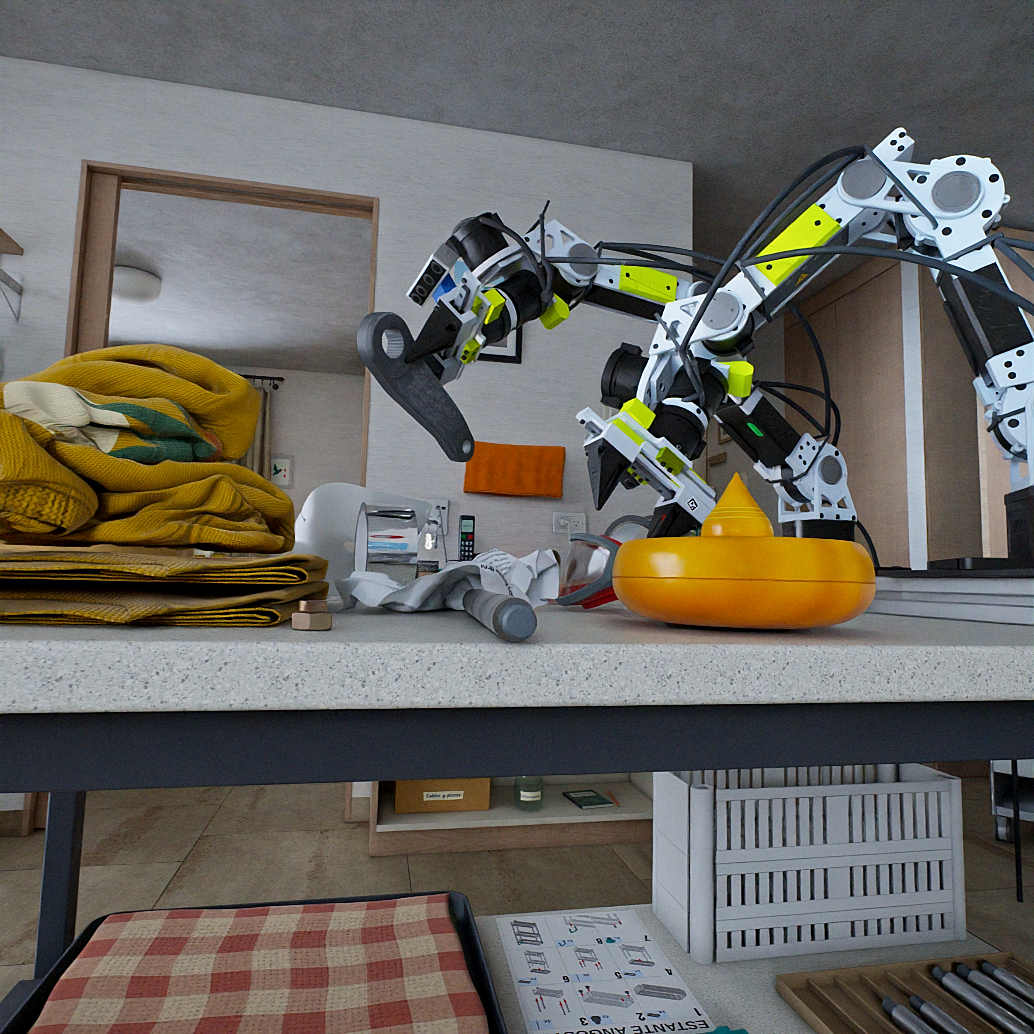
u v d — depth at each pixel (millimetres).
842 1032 727
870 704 380
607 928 938
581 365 2519
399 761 327
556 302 872
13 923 1536
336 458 5564
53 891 834
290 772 317
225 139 2333
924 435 3044
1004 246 643
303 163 2379
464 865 1907
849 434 3530
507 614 292
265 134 2362
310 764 319
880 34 2040
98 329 2238
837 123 2438
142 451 437
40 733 298
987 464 2891
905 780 1056
